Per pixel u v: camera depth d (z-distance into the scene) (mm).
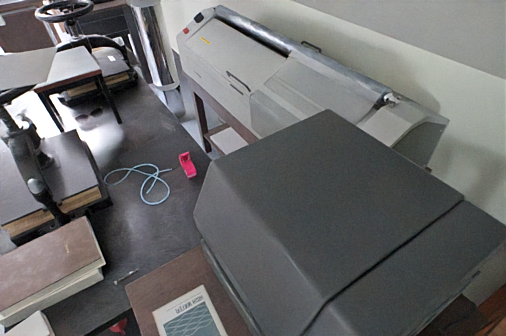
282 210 503
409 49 1102
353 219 483
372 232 465
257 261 500
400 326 374
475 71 952
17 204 1031
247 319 624
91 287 945
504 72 816
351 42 1306
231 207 549
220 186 573
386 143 874
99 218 1134
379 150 594
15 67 934
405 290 404
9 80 874
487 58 765
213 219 596
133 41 2706
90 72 1338
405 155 965
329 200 513
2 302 838
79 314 888
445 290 403
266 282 485
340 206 503
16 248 960
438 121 955
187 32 1625
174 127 1514
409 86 1163
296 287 436
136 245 1044
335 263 432
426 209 490
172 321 690
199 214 637
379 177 544
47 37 2819
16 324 877
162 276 768
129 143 1441
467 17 563
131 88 1811
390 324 376
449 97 1053
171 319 693
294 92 1123
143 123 1551
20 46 2749
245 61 1325
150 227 1094
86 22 2434
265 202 516
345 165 569
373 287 409
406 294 401
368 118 947
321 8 1282
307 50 1143
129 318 1278
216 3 2151
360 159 579
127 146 1426
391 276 419
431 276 416
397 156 580
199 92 1782
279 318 466
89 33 2499
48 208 1006
